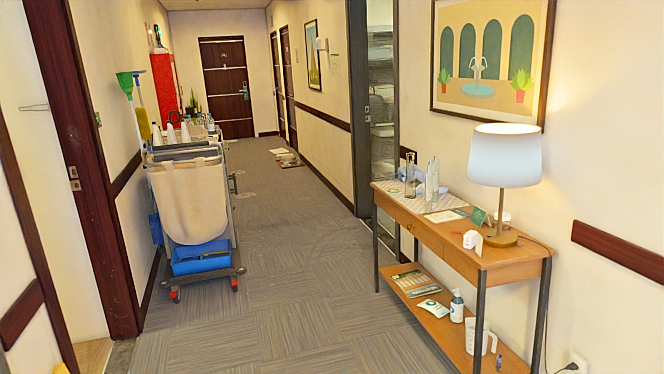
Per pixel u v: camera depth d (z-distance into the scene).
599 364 1.561
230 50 8.512
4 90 2.106
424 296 2.498
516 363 1.929
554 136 1.619
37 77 2.128
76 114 2.158
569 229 1.610
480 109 2.028
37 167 2.243
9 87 2.108
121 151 2.822
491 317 2.202
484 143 1.578
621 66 1.317
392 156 4.360
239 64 8.633
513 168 1.540
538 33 1.610
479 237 1.645
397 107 2.941
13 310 1.201
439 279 2.715
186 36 8.198
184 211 2.756
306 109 5.910
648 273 1.310
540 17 1.590
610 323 1.489
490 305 2.195
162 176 2.652
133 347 2.498
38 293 1.363
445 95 2.316
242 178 5.976
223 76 8.616
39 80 2.134
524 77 1.714
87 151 2.221
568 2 1.475
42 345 1.370
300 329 2.569
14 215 1.309
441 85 2.343
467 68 2.084
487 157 1.576
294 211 4.560
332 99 4.589
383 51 6.263
